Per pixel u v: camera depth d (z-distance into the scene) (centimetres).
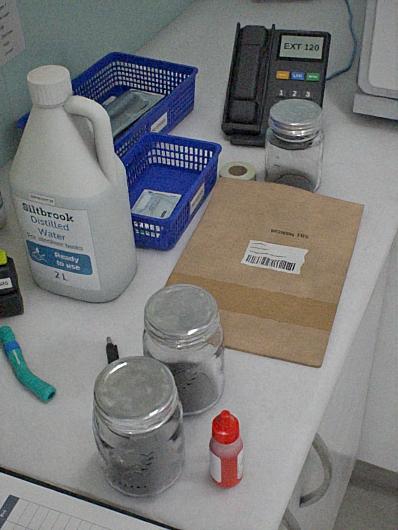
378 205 99.9
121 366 63.3
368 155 109.6
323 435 95.7
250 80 111.7
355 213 97.2
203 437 72.0
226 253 92.8
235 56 115.6
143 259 93.3
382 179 104.6
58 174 76.8
